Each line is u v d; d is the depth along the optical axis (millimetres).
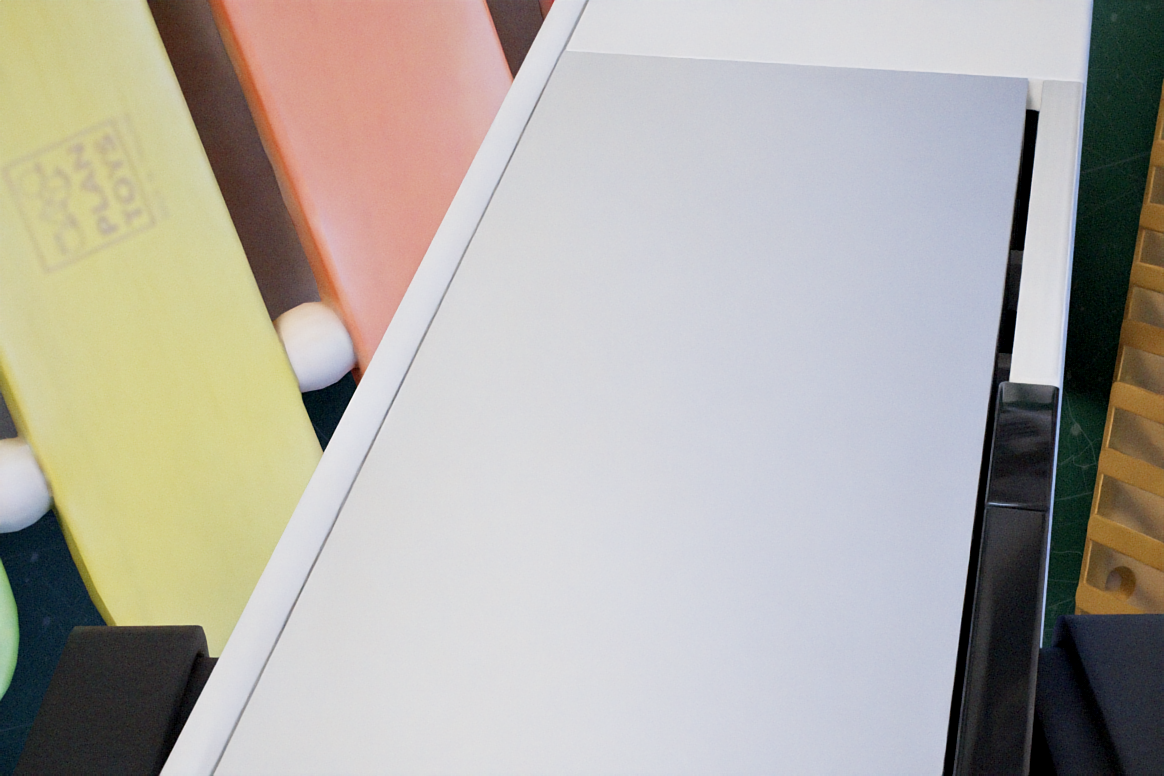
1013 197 128
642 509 106
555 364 115
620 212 127
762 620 99
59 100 369
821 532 104
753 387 114
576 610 100
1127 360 509
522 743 93
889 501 106
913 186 129
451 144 392
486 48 392
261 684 96
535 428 111
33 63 366
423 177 391
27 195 369
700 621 99
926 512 105
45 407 376
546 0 398
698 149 133
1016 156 132
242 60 380
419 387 114
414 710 95
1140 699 110
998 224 126
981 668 97
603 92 139
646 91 139
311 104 383
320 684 96
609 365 115
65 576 441
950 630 99
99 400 378
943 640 98
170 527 386
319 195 385
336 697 96
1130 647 114
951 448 109
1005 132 134
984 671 97
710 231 126
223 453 387
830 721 94
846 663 97
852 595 101
